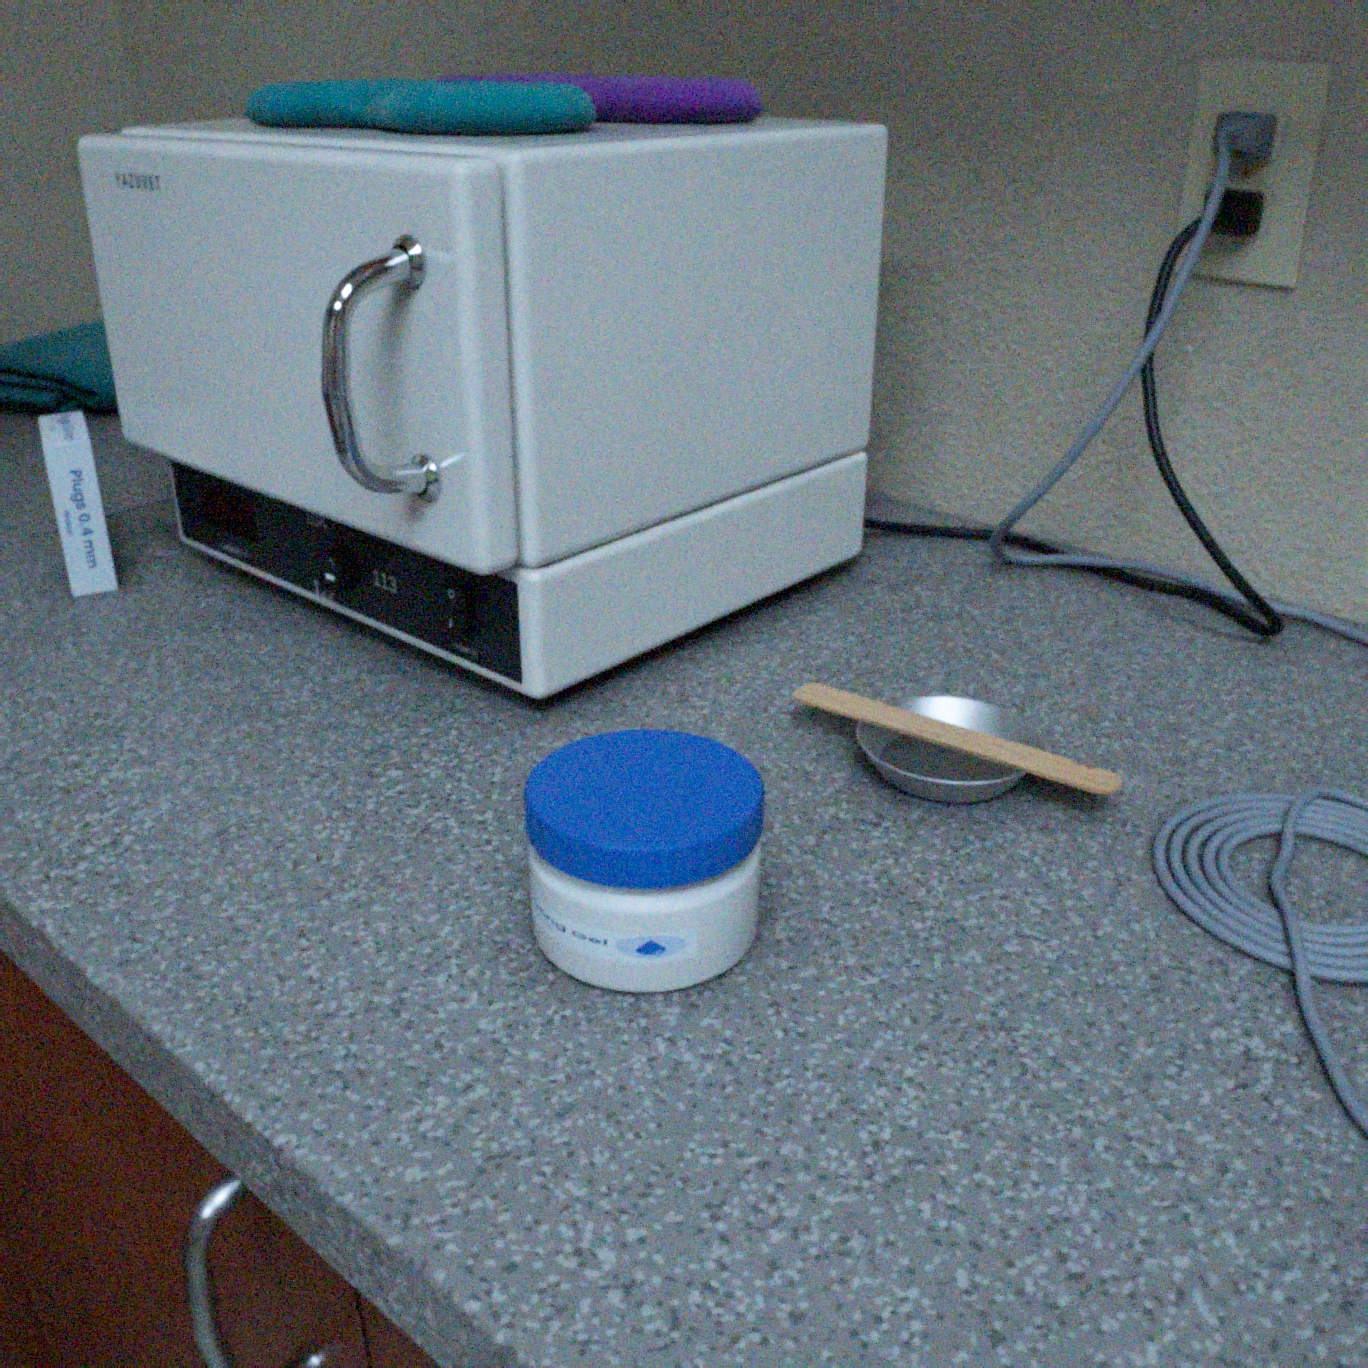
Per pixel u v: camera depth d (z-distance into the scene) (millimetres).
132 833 529
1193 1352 318
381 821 538
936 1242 351
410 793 558
